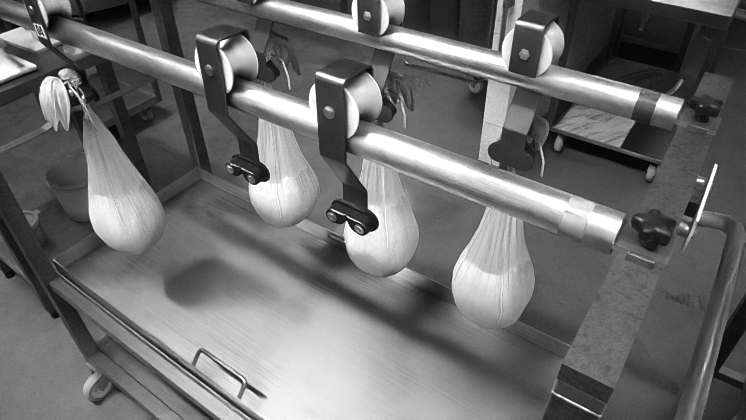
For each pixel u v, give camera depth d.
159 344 1.222
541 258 2.168
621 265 0.484
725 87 0.744
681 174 0.588
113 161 1.117
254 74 0.733
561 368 0.410
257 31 1.059
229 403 1.127
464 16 2.189
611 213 0.503
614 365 0.404
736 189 2.490
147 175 2.078
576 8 2.285
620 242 0.498
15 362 1.817
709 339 0.663
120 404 1.695
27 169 2.710
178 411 1.490
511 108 0.819
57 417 1.660
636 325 0.432
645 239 0.476
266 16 0.990
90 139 1.083
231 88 0.707
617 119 2.696
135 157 2.003
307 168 1.247
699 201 0.581
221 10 4.413
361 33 0.882
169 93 3.307
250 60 0.719
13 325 1.941
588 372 0.400
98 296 1.321
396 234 1.091
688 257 2.155
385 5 0.823
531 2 2.054
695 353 0.657
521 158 0.837
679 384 1.715
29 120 3.094
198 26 4.151
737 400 1.664
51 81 0.977
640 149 2.489
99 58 1.716
